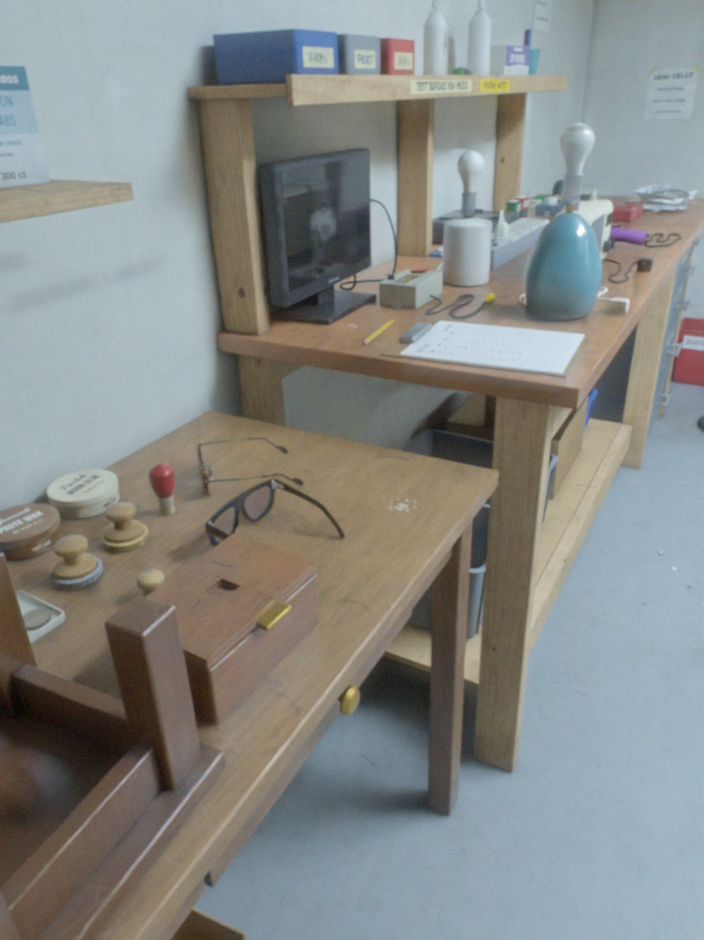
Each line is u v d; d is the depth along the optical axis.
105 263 1.136
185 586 0.769
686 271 2.857
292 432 1.319
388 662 1.863
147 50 1.129
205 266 1.341
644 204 2.599
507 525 1.299
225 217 1.303
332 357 1.293
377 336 1.359
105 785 0.569
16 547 0.963
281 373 1.522
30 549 0.971
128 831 0.589
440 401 2.565
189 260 1.300
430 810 1.481
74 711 0.659
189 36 1.199
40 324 1.055
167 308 1.275
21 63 0.955
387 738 1.646
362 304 1.538
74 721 0.667
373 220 1.870
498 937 1.261
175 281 1.279
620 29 3.264
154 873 0.578
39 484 1.109
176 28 1.172
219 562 0.807
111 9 1.059
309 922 1.291
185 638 0.695
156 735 0.594
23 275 1.016
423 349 1.269
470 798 1.503
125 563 0.961
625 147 3.442
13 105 0.804
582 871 1.361
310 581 0.801
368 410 2.067
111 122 1.096
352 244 1.548
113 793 0.564
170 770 0.610
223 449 1.263
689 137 3.305
